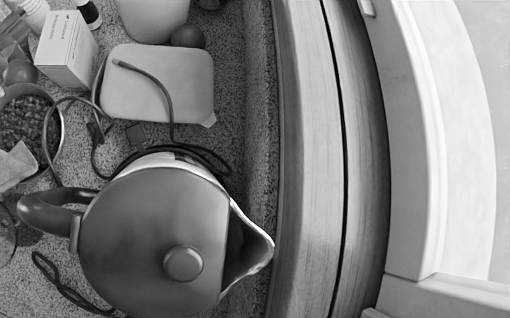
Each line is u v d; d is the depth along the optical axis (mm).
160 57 353
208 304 112
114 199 142
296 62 182
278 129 281
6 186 261
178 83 337
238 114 388
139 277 118
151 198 142
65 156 353
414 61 135
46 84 404
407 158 124
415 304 57
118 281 117
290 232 134
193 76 342
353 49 188
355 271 110
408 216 105
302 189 141
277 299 116
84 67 360
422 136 115
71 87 380
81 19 342
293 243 128
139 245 127
